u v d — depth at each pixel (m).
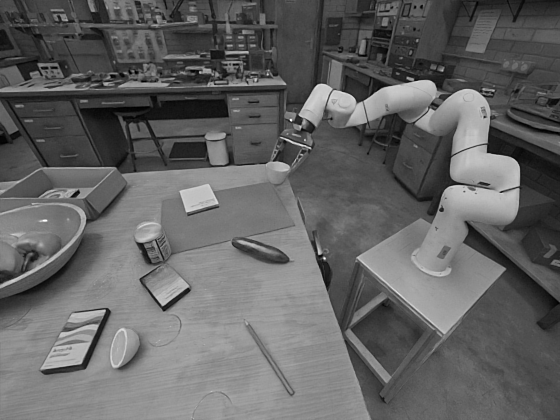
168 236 0.711
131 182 0.948
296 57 4.273
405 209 2.109
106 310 0.516
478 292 0.771
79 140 2.186
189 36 3.798
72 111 2.045
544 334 1.275
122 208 0.819
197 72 2.494
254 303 0.549
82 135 2.176
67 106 2.018
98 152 2.292
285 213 0.800
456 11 2.246
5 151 2.959
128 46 3.730
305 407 0.402
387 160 2.844
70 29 3.607
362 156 2.923
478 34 2.097
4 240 0.565
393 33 2.732
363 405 0.405
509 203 0.641
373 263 0.860
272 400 0.409
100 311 0.515
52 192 0.859
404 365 0.850
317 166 2.716
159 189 0.911
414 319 0.745
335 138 3.361
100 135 2.348
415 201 2.204
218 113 2.900
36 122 2.051
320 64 4.323
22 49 3.580
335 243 1.782
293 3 3.829
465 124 0.725
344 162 2.797
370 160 2.841
